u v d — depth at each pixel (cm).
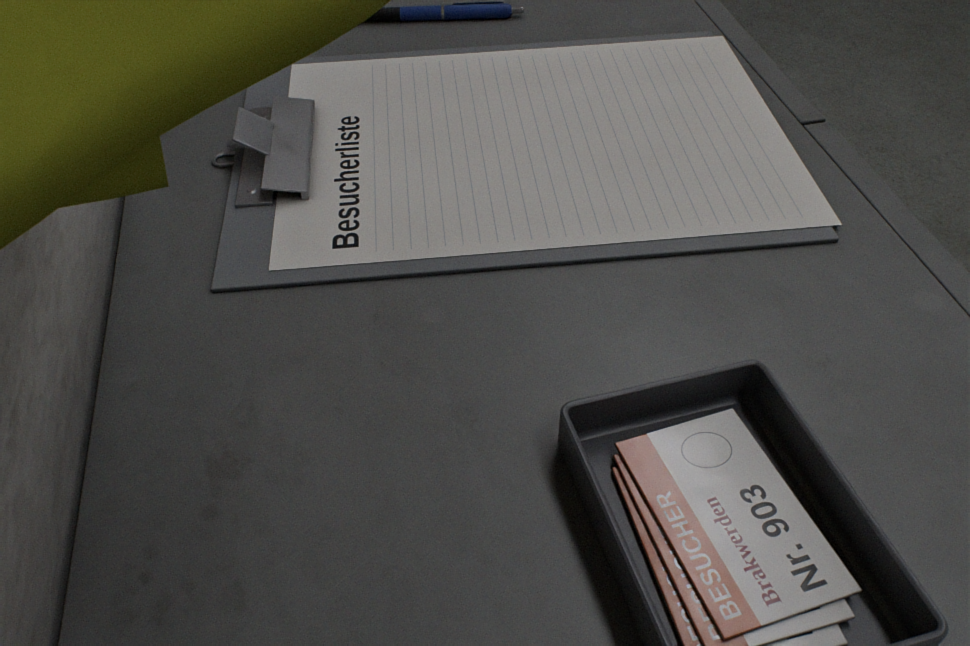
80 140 13.6
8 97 12.3
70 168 13.6
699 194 46.1
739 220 44.5
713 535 30.9
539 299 41.1
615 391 33.8
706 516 31.4
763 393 34.9
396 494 33.4
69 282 37.3
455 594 30.4
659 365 37.9
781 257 42.9
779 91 54.5
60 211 37.6
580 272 42.4
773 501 31.8
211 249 44.1
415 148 49.7
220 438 35.5
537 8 62.9
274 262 42.8
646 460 33.2
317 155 49.4
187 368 38.3
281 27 15.6
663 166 48.0
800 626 28.6
